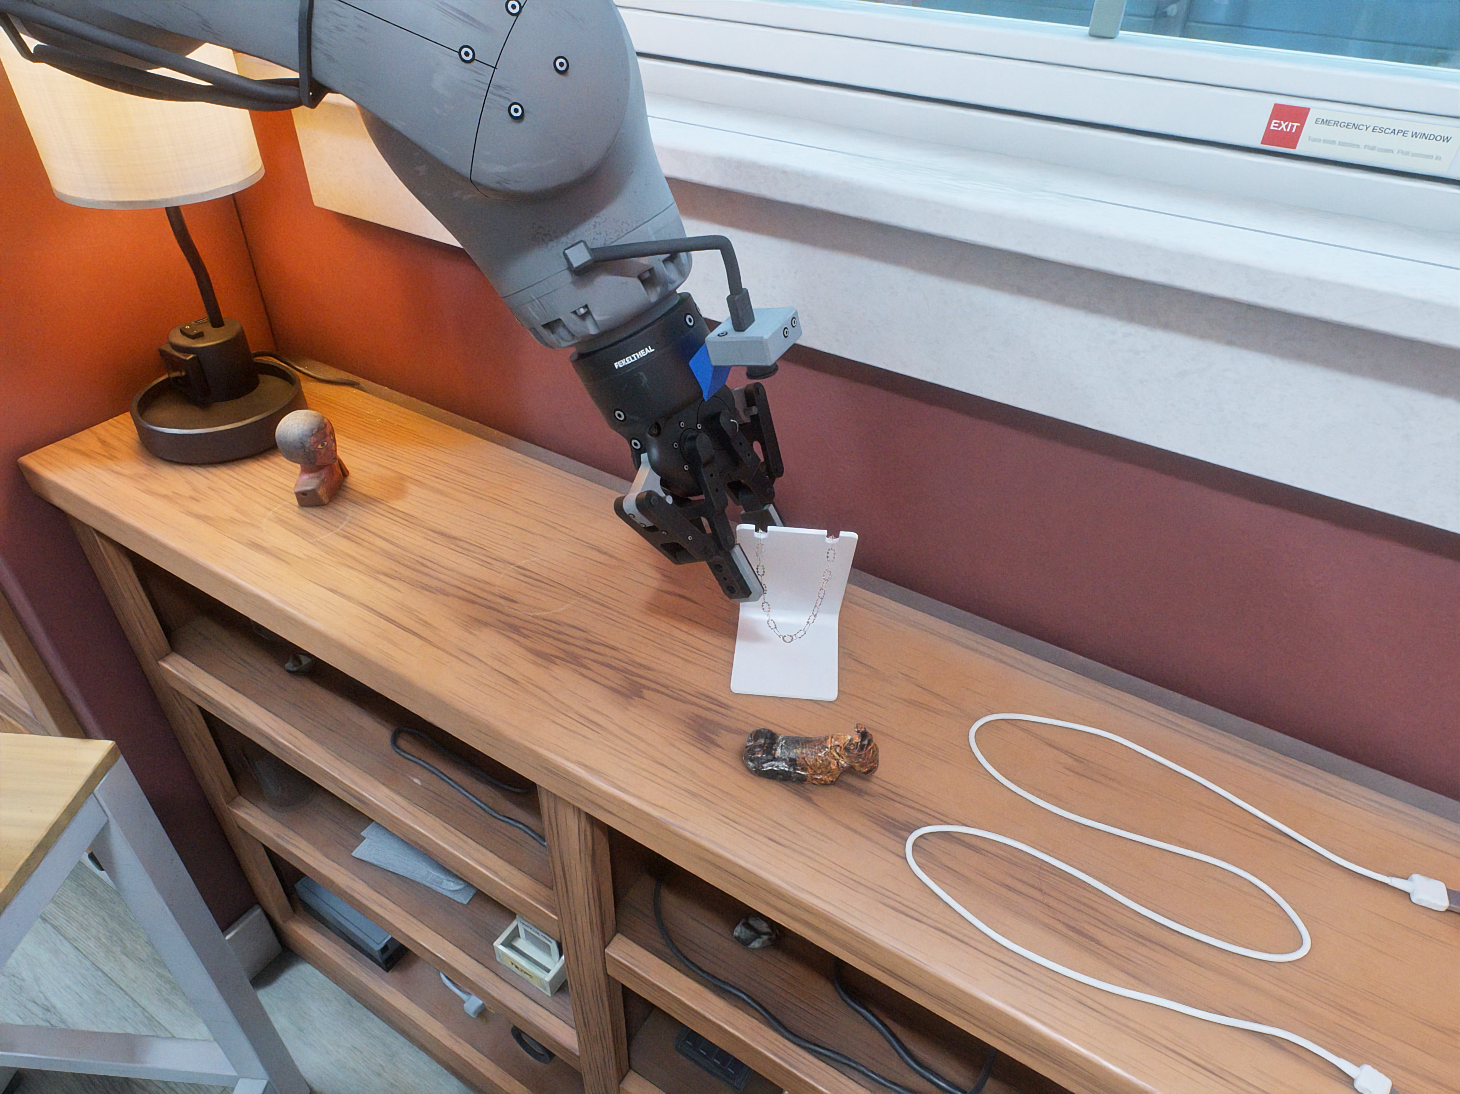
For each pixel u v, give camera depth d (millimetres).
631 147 446
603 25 391
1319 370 470
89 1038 1090
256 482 800
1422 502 475
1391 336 446
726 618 678
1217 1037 450
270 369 900
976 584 674
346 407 903
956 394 605
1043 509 614
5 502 830
